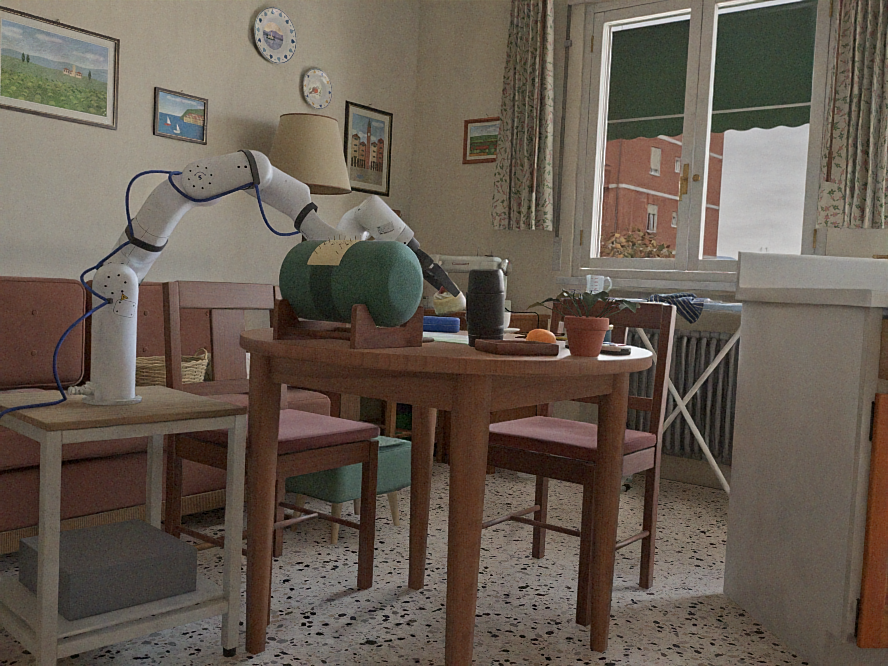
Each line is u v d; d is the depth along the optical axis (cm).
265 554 195.7
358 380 174.9
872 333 187.9
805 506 210.0
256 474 193.3
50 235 322.2
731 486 249.9
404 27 471.7
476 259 420.3
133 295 187.8
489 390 158.1
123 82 341.3
